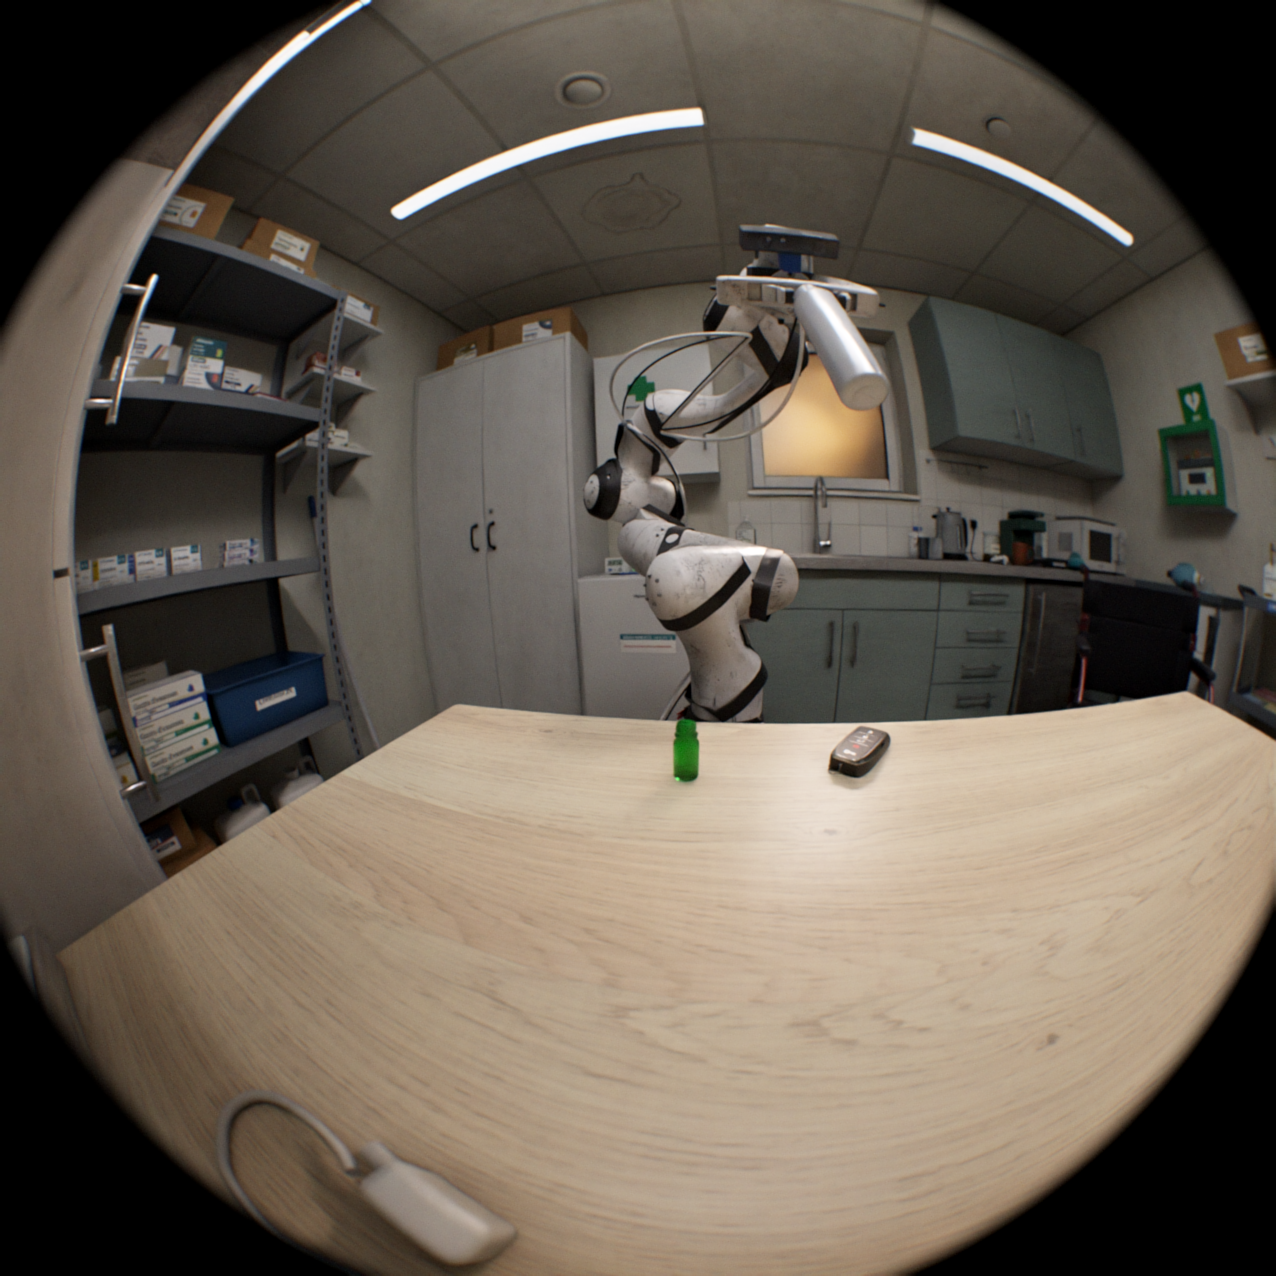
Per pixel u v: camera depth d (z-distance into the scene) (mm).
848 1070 78
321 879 184
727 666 549
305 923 145
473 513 1730
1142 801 126
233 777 872
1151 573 845
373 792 297
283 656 1089
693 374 1567
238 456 863
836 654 1381
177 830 478
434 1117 62
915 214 780
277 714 844
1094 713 285
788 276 356
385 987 122
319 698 998
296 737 860
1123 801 142
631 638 1529
